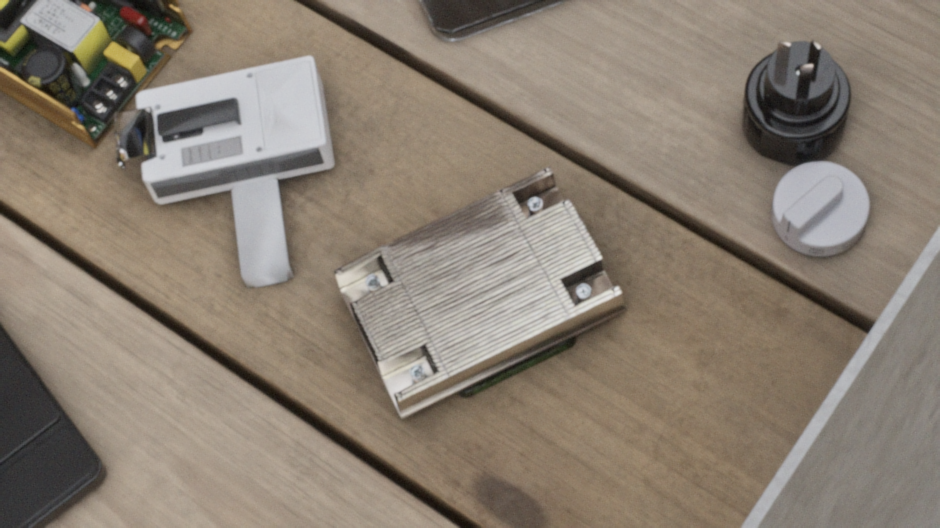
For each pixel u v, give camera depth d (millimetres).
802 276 861
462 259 848
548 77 924
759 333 850
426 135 917
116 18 960
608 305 838
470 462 838
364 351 868
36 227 929
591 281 859
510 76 926
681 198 885
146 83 947
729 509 814
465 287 842
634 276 870
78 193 924
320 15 978
